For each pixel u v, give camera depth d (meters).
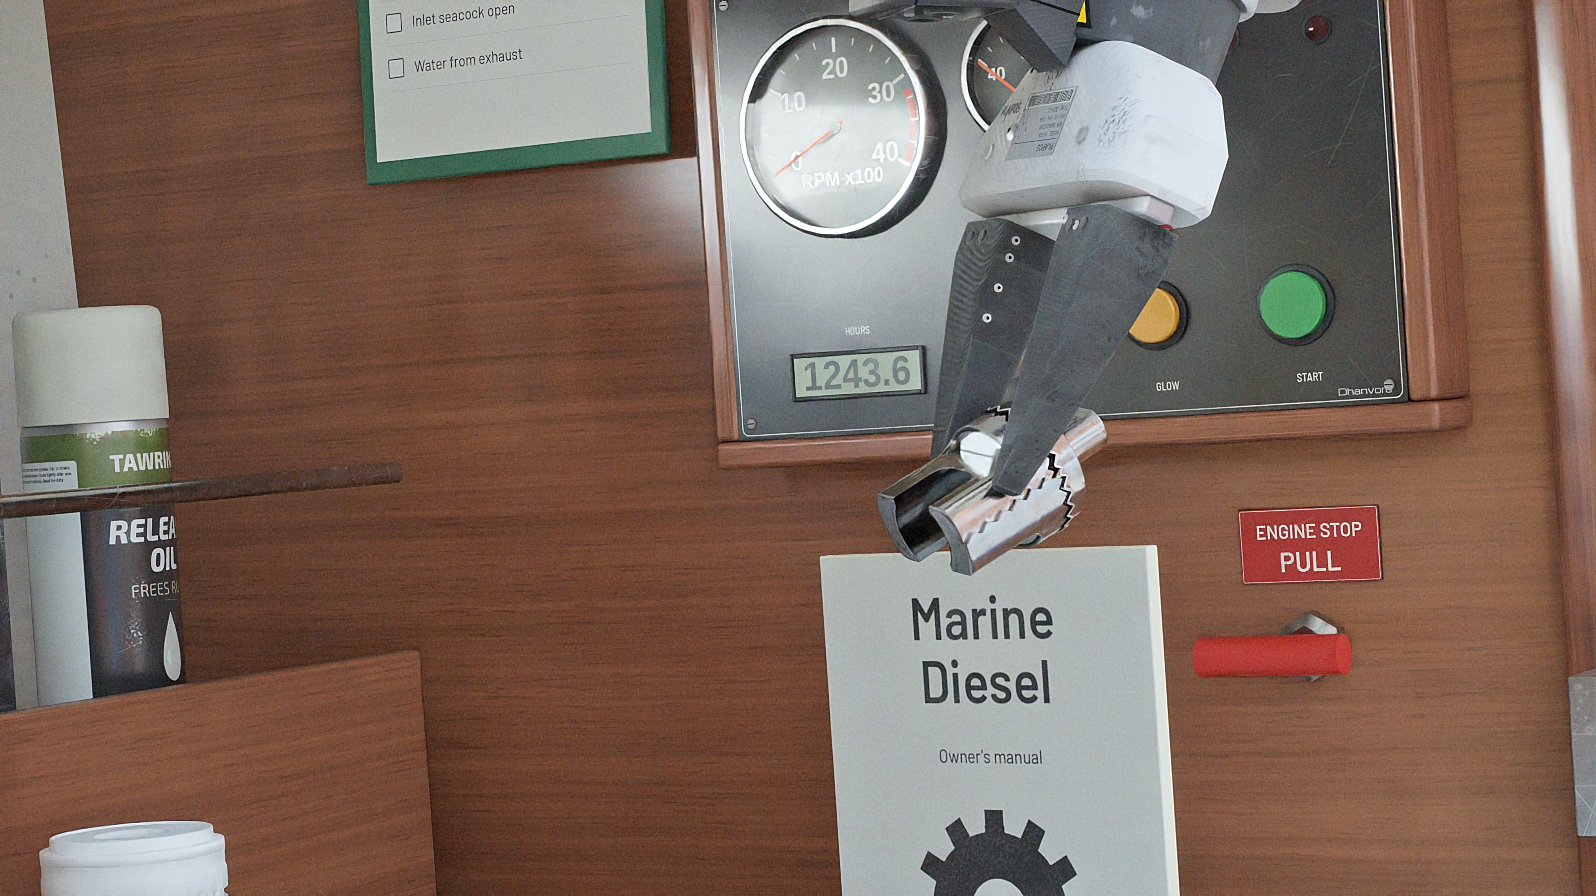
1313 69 1.423
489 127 1.645
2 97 1.771
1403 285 1.407
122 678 1.588
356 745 1.622
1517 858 1.436
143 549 1.594
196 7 1.753
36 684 1.750
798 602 1.598
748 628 1.612
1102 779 1.337
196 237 1.760
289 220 1.731
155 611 1.597
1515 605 1.432
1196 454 1.498
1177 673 1.507
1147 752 1.324
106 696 1.498
